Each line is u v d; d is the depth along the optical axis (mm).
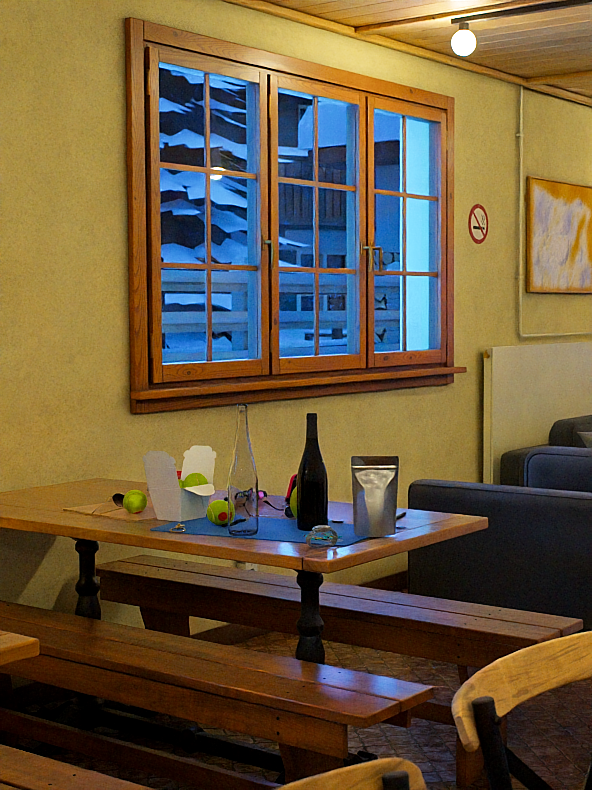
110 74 4500
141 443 4687
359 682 3022
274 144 5181
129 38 4533
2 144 4134
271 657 3244
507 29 5647
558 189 7340
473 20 5268
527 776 1632
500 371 6623
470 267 6532
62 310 4361
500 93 6716
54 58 4294
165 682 3125
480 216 6588
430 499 5374
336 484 5668
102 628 3550
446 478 6417
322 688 2976
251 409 5181
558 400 7166
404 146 5978
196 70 4808
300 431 5446
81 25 4385
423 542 3287
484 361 6590
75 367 4418
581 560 4976
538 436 6988
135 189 4575
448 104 6249
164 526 3420
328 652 5001
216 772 3209
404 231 6003
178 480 3572
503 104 6746
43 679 3397
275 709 2923
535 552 5096
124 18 4544
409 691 2948
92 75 4433
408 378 6053
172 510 3504
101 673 3262
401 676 4668
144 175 4608
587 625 4982
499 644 3474
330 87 5472
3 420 4176
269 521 3491
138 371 4619
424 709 3773
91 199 4449
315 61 5439
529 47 6040
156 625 4323
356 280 5703
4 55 4128
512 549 5151
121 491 4108
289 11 5222
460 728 1493
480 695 1587
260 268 5144
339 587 4055
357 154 5663
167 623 4366
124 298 4592
